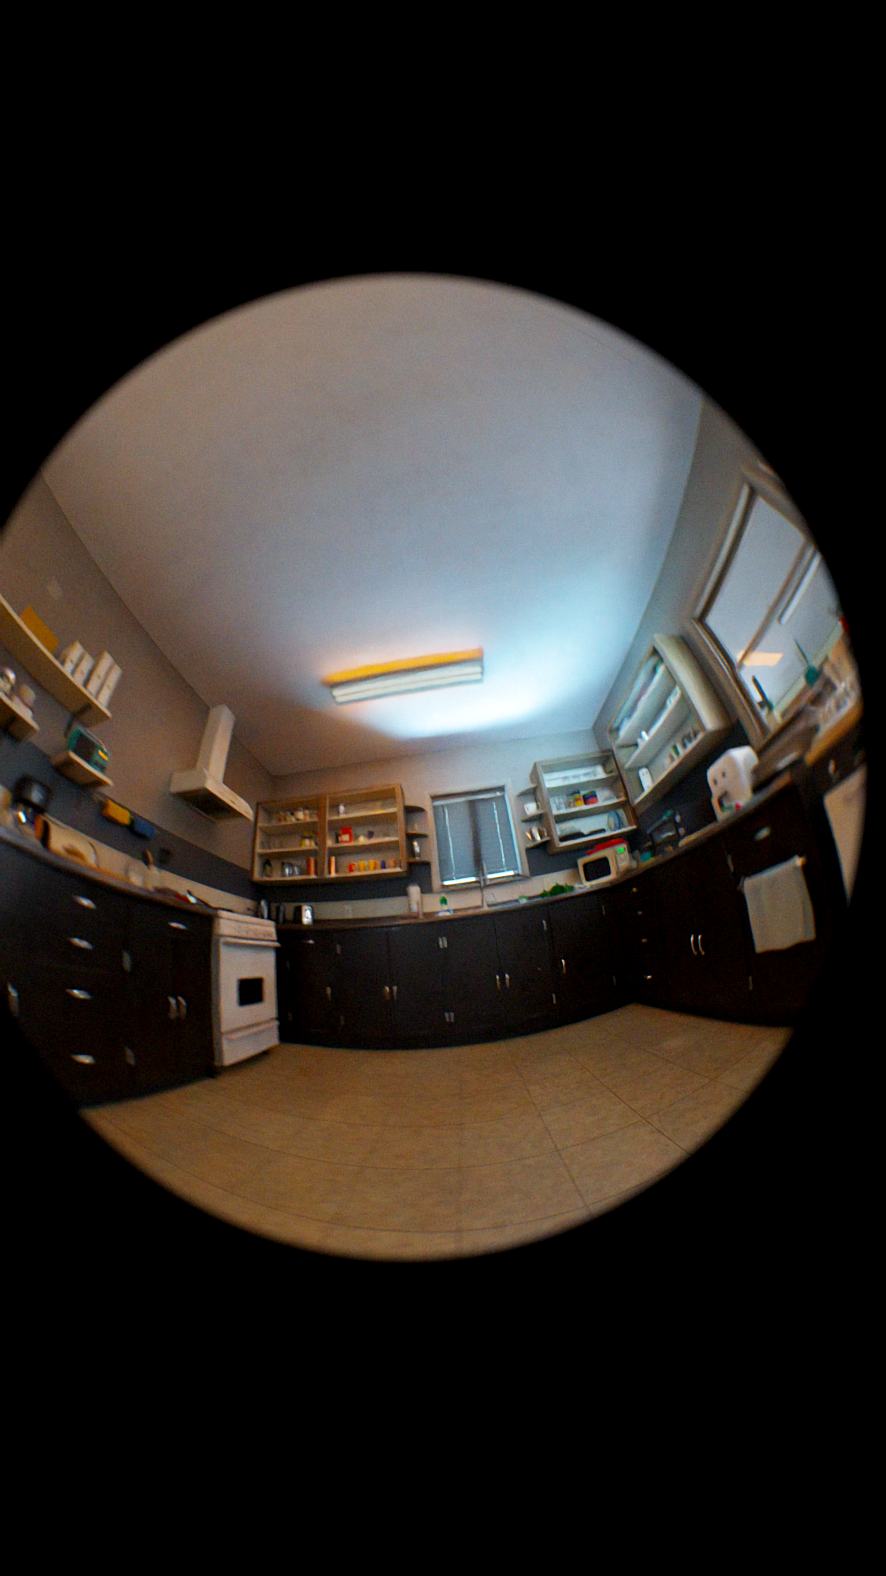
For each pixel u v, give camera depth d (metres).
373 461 1.170
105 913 0.807
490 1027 1.744
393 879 2.915
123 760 1.531
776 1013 0.463
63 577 0.956
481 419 0.990
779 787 0.604
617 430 0.905
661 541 1.419
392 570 1.721
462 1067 1.378
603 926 1.904
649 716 2.051
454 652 2.315
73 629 1.103
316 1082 1.230
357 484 1.265
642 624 2.008
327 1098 1.055
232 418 0.842
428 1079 1.269
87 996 0.584
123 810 1.438
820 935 0.344
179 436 0.819
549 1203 0.295
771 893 0.584
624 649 2.288
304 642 2.108
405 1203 0.388
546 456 1.120
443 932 2.104
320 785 3.472
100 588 1.262
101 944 0.745
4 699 0.591
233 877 2.550
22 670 0.786
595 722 3.167
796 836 0.528
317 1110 0.929
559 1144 0.533
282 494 1.245
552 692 2.755
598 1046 1.184
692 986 1.007
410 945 2.086
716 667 1.317
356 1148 0.665
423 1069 1.415
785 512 0.476
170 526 1.208
